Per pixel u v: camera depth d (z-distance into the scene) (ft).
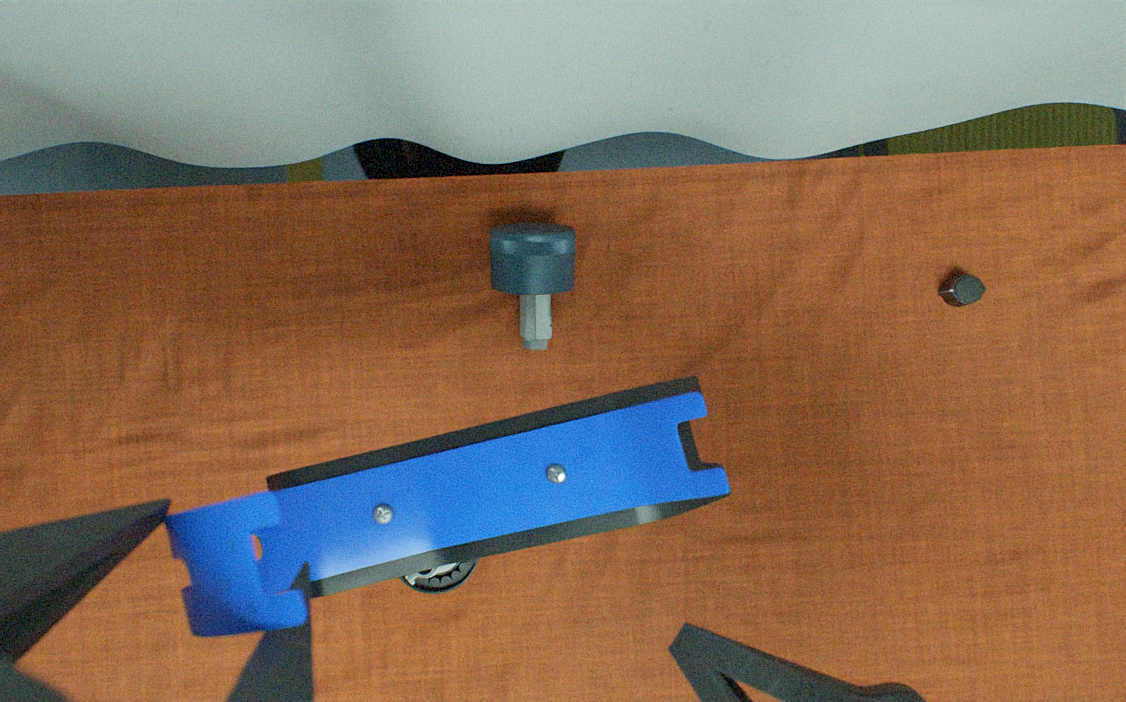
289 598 0.765
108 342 1.812
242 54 1.313
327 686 1.790
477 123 1.561
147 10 1.122
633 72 1.477
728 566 1.805
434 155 4.247
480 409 1.813
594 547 1.804
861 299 1.828
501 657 1.795
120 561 0.852
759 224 1.832
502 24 1.175
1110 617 1.808
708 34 1.327
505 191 1.831
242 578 0.780
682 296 1.825
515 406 1.814
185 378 1.811
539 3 1.141
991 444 1.819
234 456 1.805
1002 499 1.815
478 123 1.561
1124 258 1.836
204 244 1.821
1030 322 1.829
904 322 1.827
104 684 1.786
